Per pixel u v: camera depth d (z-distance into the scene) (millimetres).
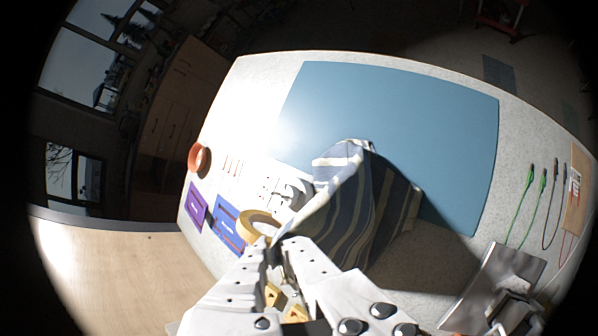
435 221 205
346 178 167
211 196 434
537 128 128
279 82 401
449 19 872
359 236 176
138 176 1248
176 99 1157
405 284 201
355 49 1212
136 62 1060
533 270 74
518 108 155
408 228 211
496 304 81
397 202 235
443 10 900
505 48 612
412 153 242
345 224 140
